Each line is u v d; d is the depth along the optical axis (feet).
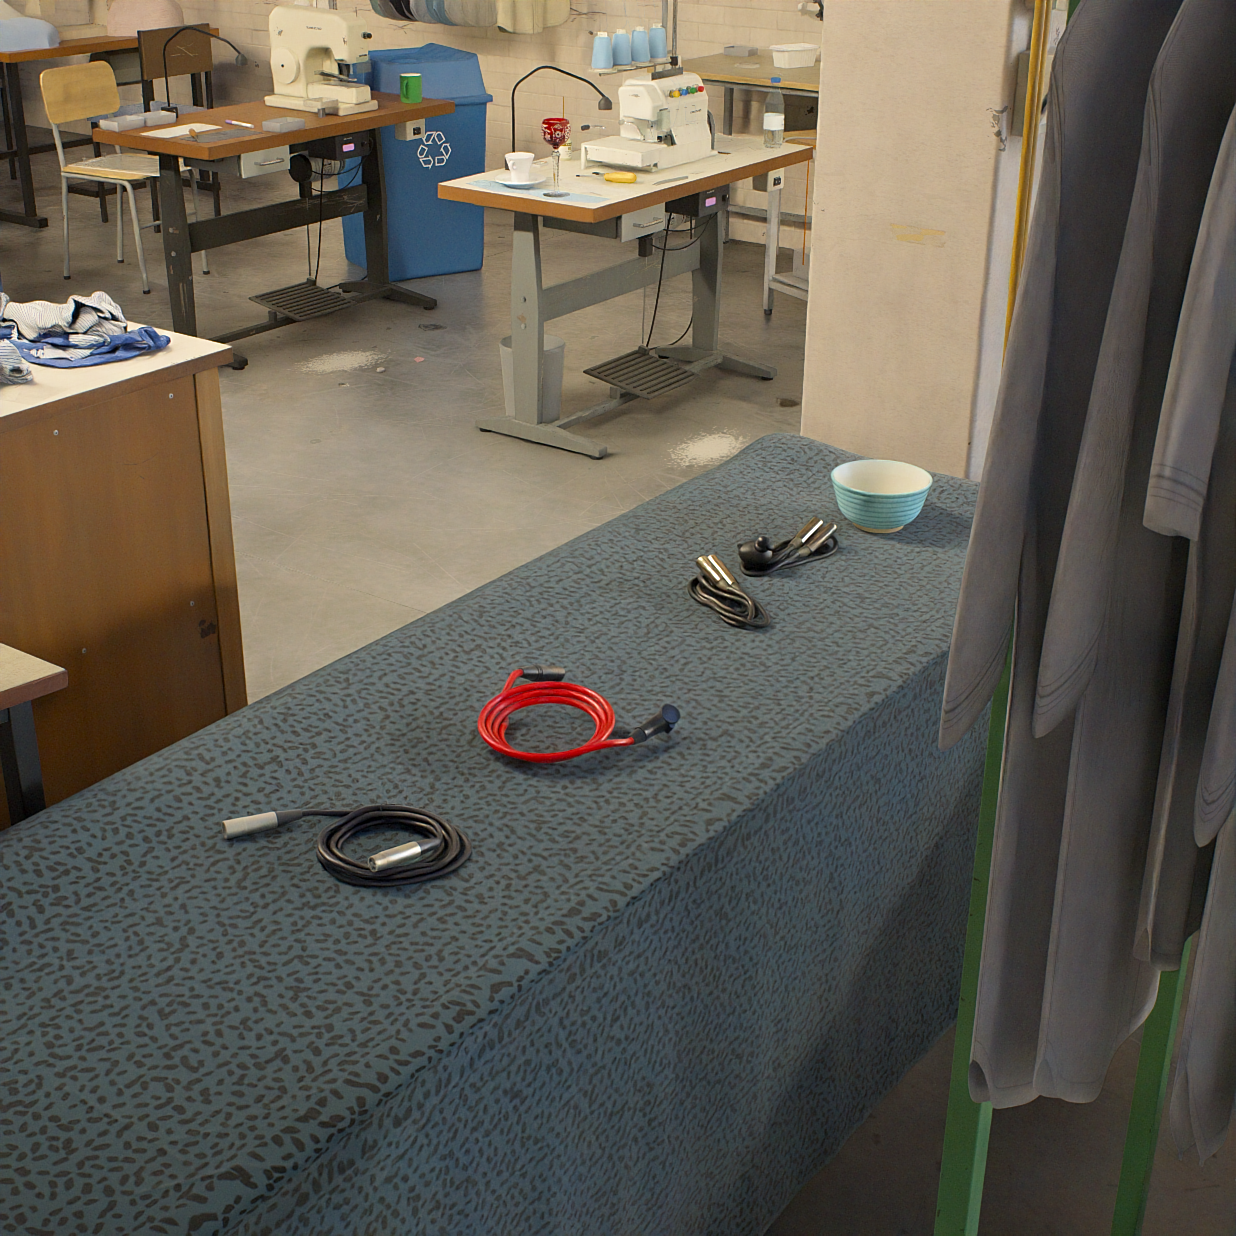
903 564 8.259
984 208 9.455
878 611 7.766
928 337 9.906
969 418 9.932
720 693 7.051
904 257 9.825
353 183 23.433
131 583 9.233
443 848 5.945
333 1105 4.783
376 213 22.022
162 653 9.540
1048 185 3.198
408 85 20.950
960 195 9.509
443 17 25.478
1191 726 3.674
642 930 5.819
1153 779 4.229
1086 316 3.518
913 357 10.003
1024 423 3.307
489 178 16.940
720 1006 6.462
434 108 20.971
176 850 5.959
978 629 3.397
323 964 5.388
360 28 20.051
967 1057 4.837
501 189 16.461
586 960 5.562
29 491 8.551
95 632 9.115
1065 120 3.142
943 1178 5.038
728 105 24.668
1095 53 3.172
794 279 21.639
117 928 5.557
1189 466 3.014
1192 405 2.964
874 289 10.000
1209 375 2.977
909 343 9.988
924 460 10.187
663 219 16.706
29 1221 4.397
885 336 10.061
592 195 16.257
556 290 17.457
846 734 6.782
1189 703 3.616
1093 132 3.296
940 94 9.382
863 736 6.930
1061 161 3.167
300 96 20.626
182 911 5.646
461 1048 5.086
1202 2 3.085
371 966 5.373
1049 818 4.099
